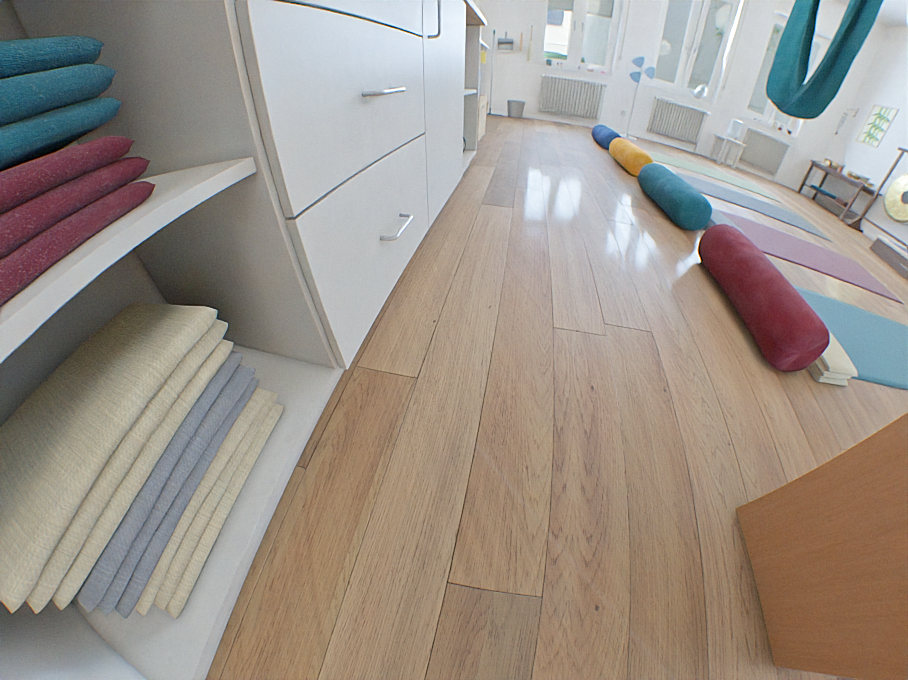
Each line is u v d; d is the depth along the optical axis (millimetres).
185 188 220
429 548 425
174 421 268
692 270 1031
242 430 384
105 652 164
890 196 1759
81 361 252
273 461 422
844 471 231
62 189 128
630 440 554
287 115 281
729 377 656
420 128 714
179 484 270
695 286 951
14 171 90
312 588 365
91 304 371
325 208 408
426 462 533
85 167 139
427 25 577
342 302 513
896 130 1609
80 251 145
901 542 134
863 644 126
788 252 1295
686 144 3728
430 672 290
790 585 255
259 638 296
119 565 175
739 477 468
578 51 3332
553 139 2781
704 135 3526
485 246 1075
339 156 409
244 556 318
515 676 284
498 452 548
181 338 271
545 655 303
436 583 386
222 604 263
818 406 563
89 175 148
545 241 1117
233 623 303
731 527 401
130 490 204
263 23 197
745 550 364
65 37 88
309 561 395
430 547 426
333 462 524
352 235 504
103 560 162
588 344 743
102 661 149
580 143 2756
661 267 1029
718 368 679
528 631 331
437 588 381
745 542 375
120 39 172
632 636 306
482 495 490
